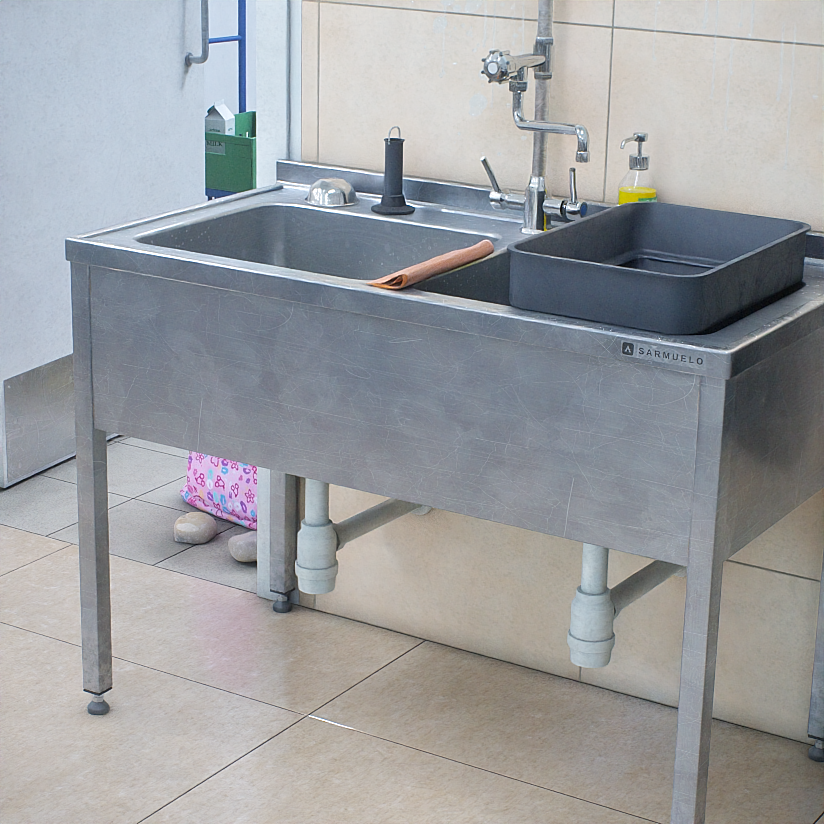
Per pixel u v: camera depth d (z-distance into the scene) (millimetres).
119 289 3336
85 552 3520
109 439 5112
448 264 3184
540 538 3756
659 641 3672
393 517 3770
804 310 2990
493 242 3484
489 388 2994
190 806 3296
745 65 3314
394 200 3623
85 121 4783
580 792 3370
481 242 3306
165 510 4625
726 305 2935
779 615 3528
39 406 4790
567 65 3487
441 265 3164
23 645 3892
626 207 3300
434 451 3076
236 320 3220
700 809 2992
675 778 2981
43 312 4749
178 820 3251
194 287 3249
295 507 4026
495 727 3596
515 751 3508
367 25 3684
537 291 2956
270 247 3728
